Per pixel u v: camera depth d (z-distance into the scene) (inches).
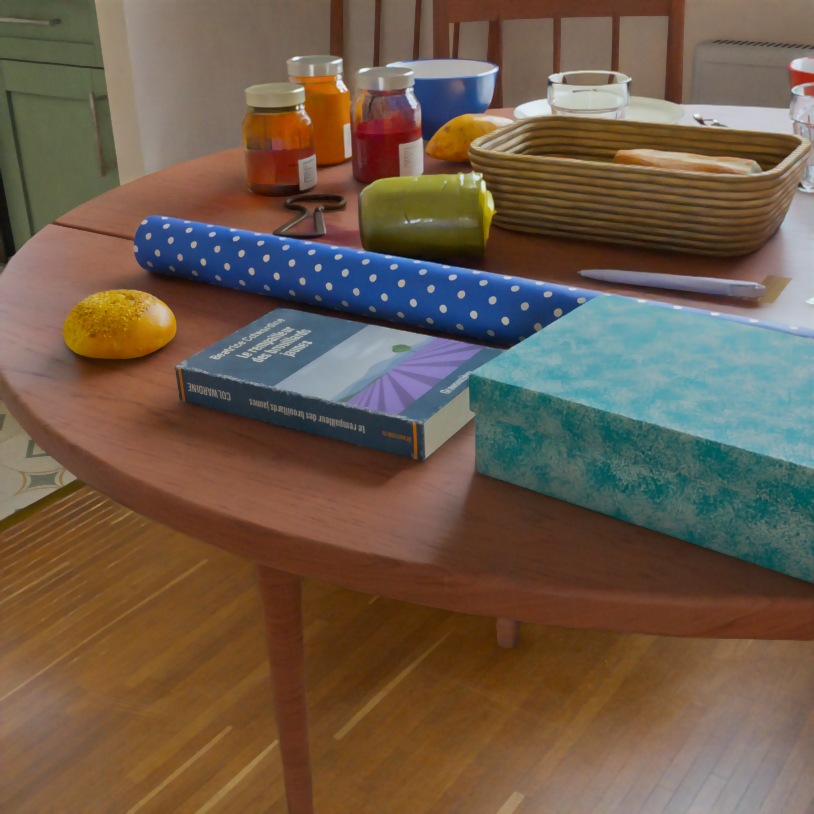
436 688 64.87
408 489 25.08
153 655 68.32
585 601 21.63
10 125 94.24
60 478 88.07
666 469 22.38
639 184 37.17
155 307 32.18
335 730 62.04
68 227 43.38
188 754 60.74
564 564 22.34
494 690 64.57
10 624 71.52
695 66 81.80
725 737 60.65
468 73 55.29
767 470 21.04
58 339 33.39
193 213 44.08
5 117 94.22
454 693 64.44
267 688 65.32
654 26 85.91
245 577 75.34
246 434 27.67
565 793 57.44
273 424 28.08
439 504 24.48
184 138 88.56
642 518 23.28
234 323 33.93
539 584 21.85
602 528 23.41
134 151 85.79
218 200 45.61
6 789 58.87
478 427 25.07
